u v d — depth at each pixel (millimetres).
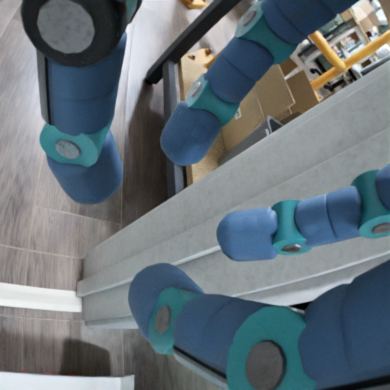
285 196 213
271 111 658
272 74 666
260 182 251
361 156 171
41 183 544
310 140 219
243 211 95
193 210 314
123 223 640
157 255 327
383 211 66
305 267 199
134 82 848
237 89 84
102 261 471
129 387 398
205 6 1563
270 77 671
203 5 1479
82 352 469
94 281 452
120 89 797
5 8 620
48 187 552
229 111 90
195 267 291
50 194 549
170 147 94
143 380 519
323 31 4972
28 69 611
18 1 658
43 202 533
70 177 63
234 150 678
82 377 338
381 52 3594
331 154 202
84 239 564
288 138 236
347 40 4270
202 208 303
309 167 215
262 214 90
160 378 525
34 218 509
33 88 605
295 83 852
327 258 187
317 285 194
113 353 506
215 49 1351
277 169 239
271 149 249
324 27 4882
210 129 92
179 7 1309
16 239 472
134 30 964
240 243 90
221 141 767
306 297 212
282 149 239
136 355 534
